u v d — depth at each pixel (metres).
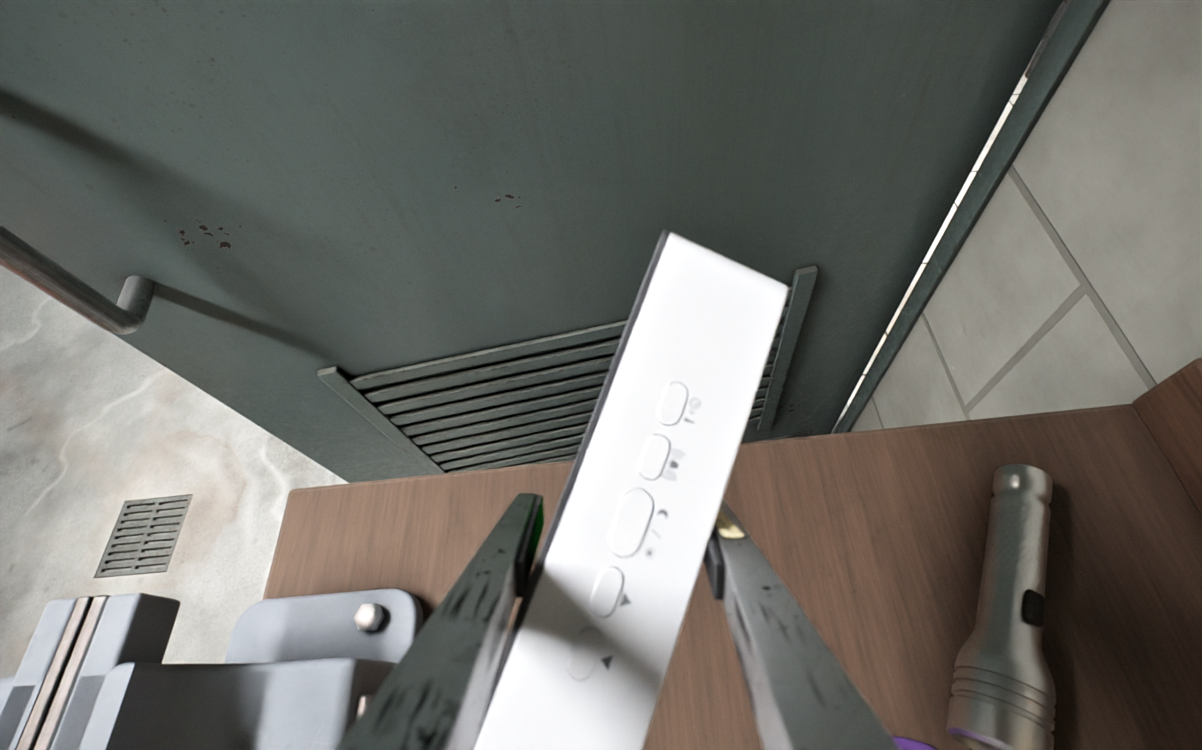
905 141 0.510
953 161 0.540
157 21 0.338
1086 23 0.400
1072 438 0.378
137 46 0.347
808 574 0.356
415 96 0.402
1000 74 0.465
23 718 0.252
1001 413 0.562
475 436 0.861
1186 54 0.339
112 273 0.492
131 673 0.256
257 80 0.376
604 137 0.456
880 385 0.852
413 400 0.739
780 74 0.433
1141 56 0.368
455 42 0.375
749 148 0.488
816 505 0.377
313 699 0.290
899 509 0.369
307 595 0.391
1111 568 0.335
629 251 0.574
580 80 0.412
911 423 0.763
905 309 0.728
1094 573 0.335
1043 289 0.483
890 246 0.636
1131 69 0.377
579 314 0.650
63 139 0.388
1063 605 0.329
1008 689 0.277
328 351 0.633
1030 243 0.492
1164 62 0.353
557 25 0.377
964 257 0.594
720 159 0.493
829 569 0.355
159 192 0.434
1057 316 0.470
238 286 0.529
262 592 1.316
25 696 0.257
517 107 0.422
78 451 1.599
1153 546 0.338
